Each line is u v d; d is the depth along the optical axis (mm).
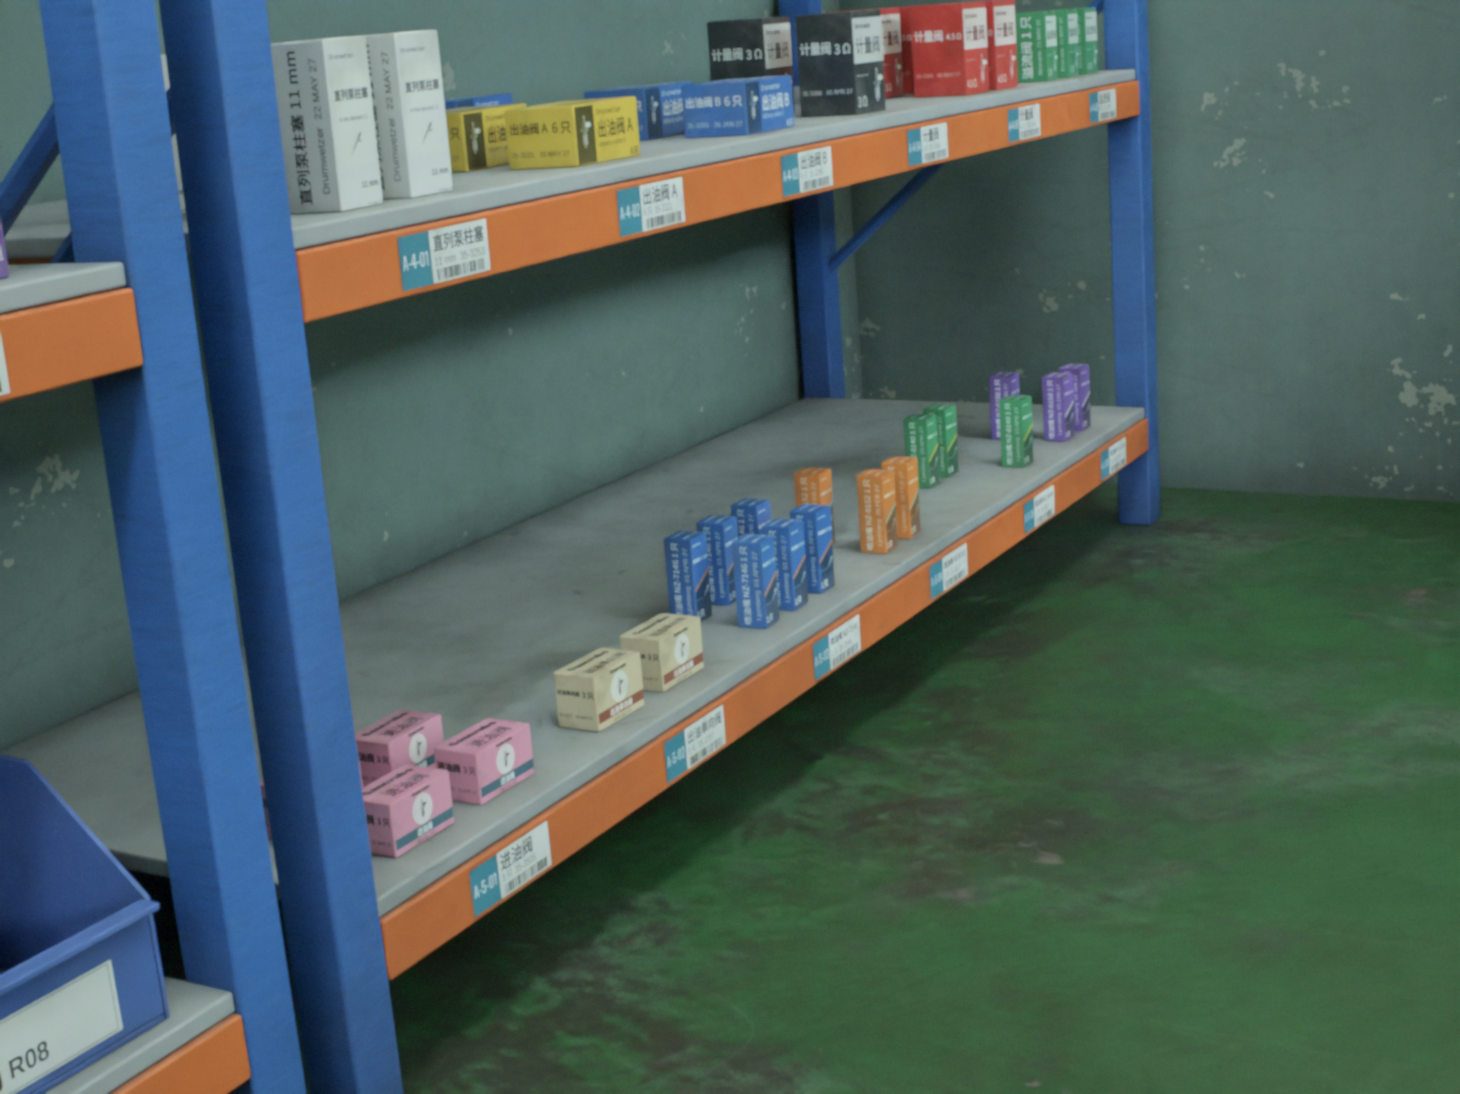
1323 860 1450
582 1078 1232
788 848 1550
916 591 1797
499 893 1265
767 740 1782
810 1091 1197
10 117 1457
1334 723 1713
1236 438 2496
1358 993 1256
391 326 1858
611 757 1379
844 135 1626
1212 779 1615
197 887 1056
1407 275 2343
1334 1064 1176
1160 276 2490
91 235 971
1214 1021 1238
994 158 2555
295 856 1128
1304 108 2350
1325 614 2004
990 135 1881
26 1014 955
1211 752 1672
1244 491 2506
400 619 1726
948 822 1574
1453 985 1255
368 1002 1158
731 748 1770
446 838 1247
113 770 1411
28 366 912
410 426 1892
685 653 1509
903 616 1776
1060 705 1810
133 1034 1017
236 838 1053
